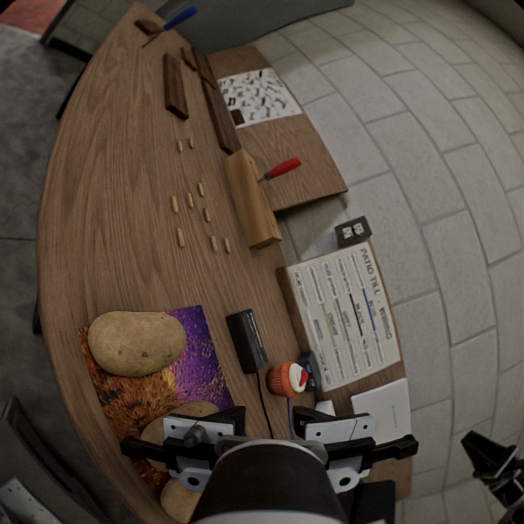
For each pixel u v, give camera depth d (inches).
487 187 17.36
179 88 15.75
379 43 20.98
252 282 18.38
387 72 21.75
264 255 23.04
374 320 23.43
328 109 26.93
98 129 7.51
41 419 14.17
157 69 13.88
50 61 17.27
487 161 16.71
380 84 22.76
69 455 14.78
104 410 4.90
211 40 28.99
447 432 18.96
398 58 20.19
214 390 10.01
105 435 4.44
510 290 16.22
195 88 21.38
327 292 24.16
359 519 10.52
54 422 15.88
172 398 7.65
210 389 9.80
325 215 28.07
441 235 21.35
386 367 22.63
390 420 18.06
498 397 15.39
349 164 26.31
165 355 6.46
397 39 19.08
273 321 19.50
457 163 19.27
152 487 4.54
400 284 24.00
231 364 12.12
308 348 22.98
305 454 2.59
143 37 12.15
